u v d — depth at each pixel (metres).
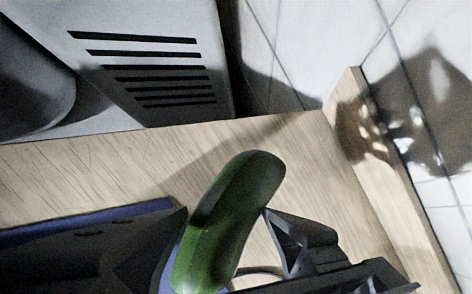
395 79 0.175
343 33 0.192
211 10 0.284
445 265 0.243
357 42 0.185
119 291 0.055
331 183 0.263
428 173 0.201
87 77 0.321
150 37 0.289
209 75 0.397
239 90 0.580
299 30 0.238
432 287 0.279
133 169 0.173
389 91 0.186
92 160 0.162
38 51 0.338
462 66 0.132
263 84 0.414
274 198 0.228
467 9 0.116
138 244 0.063
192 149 0.193
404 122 0.191
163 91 0.398
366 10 0.162
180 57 0.336
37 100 0.348
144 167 0.176
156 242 0.086
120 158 0.169
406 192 0.217
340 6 0.179
